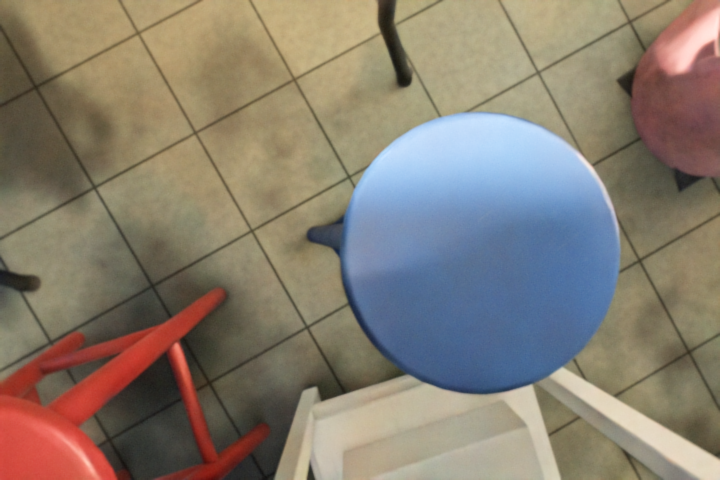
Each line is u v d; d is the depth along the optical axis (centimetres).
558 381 53.0
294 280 81.9
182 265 80.8
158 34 80.0
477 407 68.9
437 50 82.8
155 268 80.5
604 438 85.6
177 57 80.3
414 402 68.4
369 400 69.7
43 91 79.1
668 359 86.1
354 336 82.7
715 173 77.3
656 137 80.3
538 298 39.8
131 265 80.3
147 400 80.8
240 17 80.8
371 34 82.1
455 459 58.6
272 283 81.7
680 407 86.4
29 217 79.2
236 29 80.8
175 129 80.4
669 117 74.0
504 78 83.6
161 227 80.5
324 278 82.2
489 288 39.6
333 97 81.9
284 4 81.2
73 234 79.7
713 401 86.7
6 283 71.4
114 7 79.5
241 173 81.2
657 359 86.0
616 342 85.5
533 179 39.5
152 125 80.2
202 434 63.0
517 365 39.6
